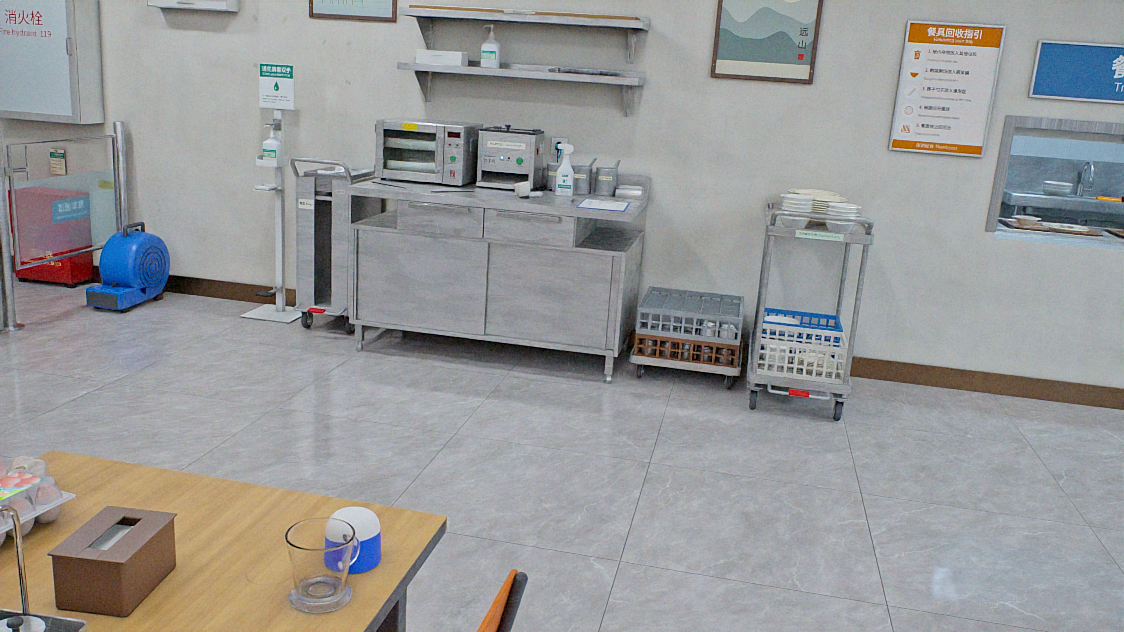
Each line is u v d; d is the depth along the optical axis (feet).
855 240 13.164
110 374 13.909
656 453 12.354
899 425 13.984
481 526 10.089
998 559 10.100
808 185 15.653
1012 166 21.749
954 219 15.282
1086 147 21.388
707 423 13.552
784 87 15.372
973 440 13.568
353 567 4.376
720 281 16.349
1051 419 14.687
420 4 16.343
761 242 16.040
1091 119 14.503
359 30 16.687
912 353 15.929
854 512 11.008
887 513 11.037
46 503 4.579
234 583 4.244
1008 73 14.605
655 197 16.250
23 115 17.755
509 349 16.460
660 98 15.841
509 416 13.314
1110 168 21.311
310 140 17.377
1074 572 9.921
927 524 10.820
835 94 15.228
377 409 13.243
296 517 4.888
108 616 3.934
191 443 11.691
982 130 14.851
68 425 11.976
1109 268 14.947
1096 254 14.941
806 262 15.956
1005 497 11.691
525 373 15.228
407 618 8.334
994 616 8.978
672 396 14.599
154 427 12.100
